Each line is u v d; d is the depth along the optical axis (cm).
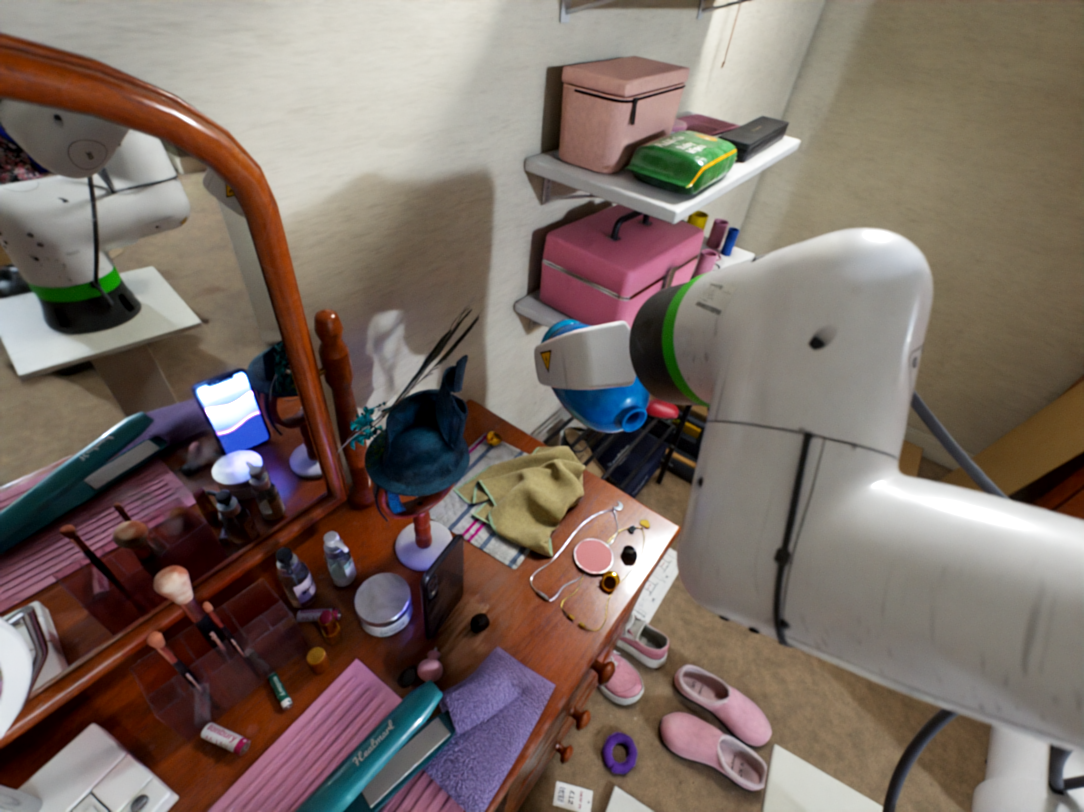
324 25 47.9
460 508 78.3
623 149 76.4
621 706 130.3
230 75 43.8
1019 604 19.6
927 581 21.2
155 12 38.3
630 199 72.9
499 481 81.5
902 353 25.7
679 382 37.0
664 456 189.2
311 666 57.6
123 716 54.3
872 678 24.1
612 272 83.8
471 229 78.1
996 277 171.7
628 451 130.7
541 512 77.5
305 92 49.3
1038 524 21.2
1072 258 158.9
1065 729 19.3
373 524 74.7
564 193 94.0
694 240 95.5
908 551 21.9
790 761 57.9
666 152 72.5
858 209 185.0
